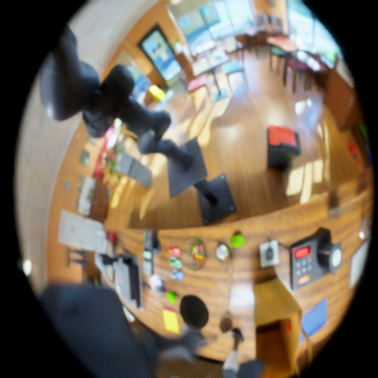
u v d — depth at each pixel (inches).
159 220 76.98
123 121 13.40
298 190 37.52
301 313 3.59
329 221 8.44
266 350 5.52
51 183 55.82
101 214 133.32
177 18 61.77
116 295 2.27
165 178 85.57
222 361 26.15
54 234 55.75
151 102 167.11
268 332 8.72
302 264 9.54
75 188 103.87
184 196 71.47
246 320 12.06
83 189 117.92
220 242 19.45
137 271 26.54
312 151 35.12
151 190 90.95
